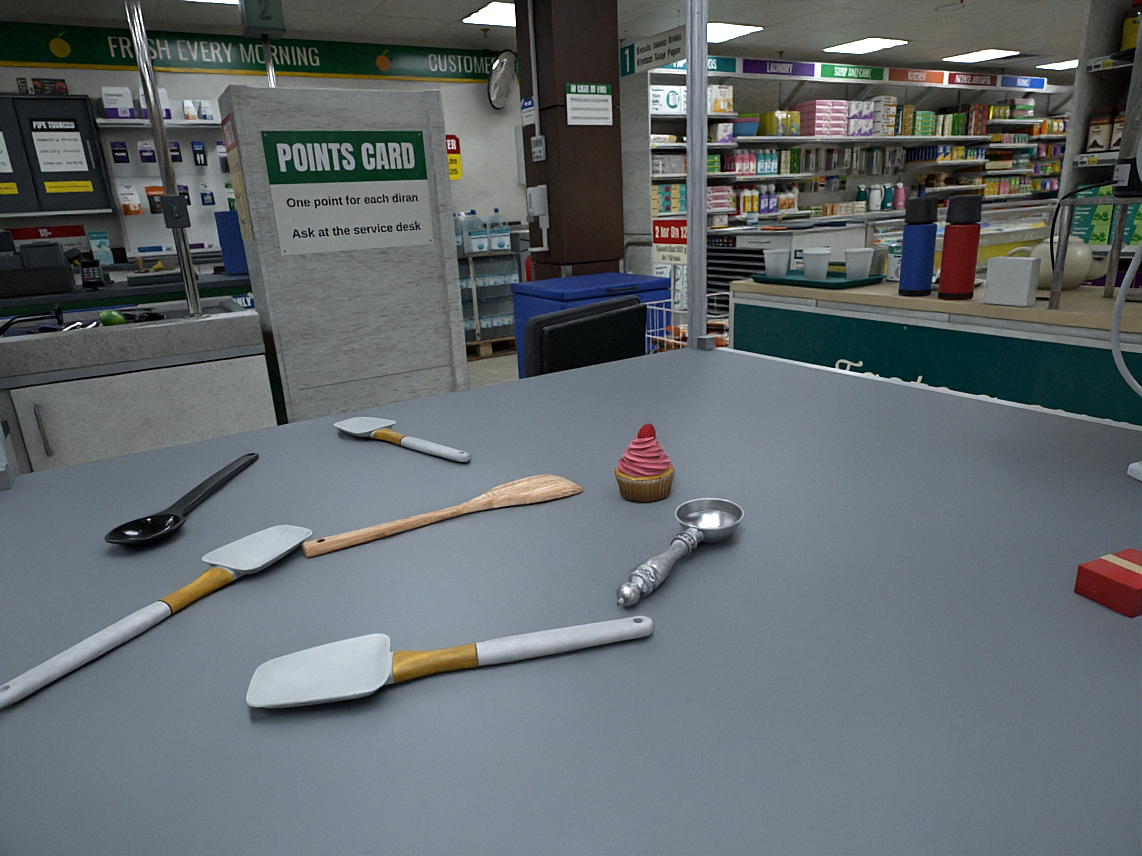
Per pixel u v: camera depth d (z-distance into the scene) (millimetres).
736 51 6582
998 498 746
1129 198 1391
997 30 6272
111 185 4630
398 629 570
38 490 917
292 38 5015
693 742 436
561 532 722
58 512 842
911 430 966
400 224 2406
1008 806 379
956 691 467
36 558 727
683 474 856
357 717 473
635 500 783
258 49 4919
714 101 6374
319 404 2410
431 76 5544
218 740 459
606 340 1743
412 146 2368
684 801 393
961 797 387
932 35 6338
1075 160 2671
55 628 598
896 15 5515
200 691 507
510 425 1083
